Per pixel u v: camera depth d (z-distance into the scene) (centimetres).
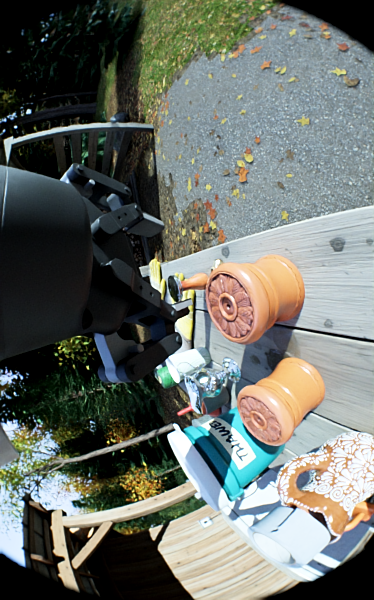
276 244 23.0
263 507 68.6
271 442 18.0
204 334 49.3
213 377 35.6
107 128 164.2
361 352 14.3
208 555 48.8
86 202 8.9
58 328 5.3
